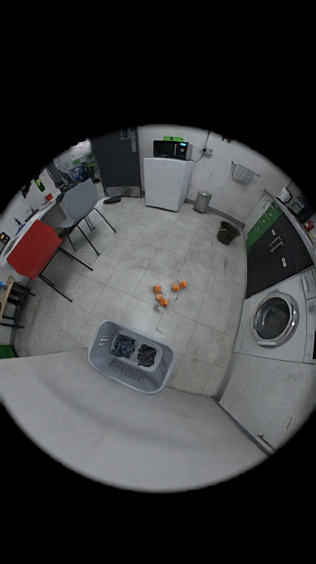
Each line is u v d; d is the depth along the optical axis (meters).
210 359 0.909
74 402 0.275
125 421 0.316
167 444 0.236
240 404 0.470
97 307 0.970
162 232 1.220
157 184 0.926
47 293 0.971
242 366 0.671
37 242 0.367
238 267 1.165
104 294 1.002
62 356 0.534
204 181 0.942
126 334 0.926
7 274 0.512
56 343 0.853
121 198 1.470
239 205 1.061
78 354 0.702
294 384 0.207
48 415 0.137
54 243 0.519
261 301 0.708
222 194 1.034
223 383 0.839
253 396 0.418
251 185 0.626
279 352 0.415
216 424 0.403
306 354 0.219
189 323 0.977
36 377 0.236
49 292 0.976
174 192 0.997
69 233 1.215
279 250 0.541
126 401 0.469
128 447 0.181
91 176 1.867
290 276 0.435
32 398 0.141
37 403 0.142
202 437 0.291
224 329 0.979
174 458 0.163
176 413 0.491
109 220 1.270
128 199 1.453
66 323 0.912
